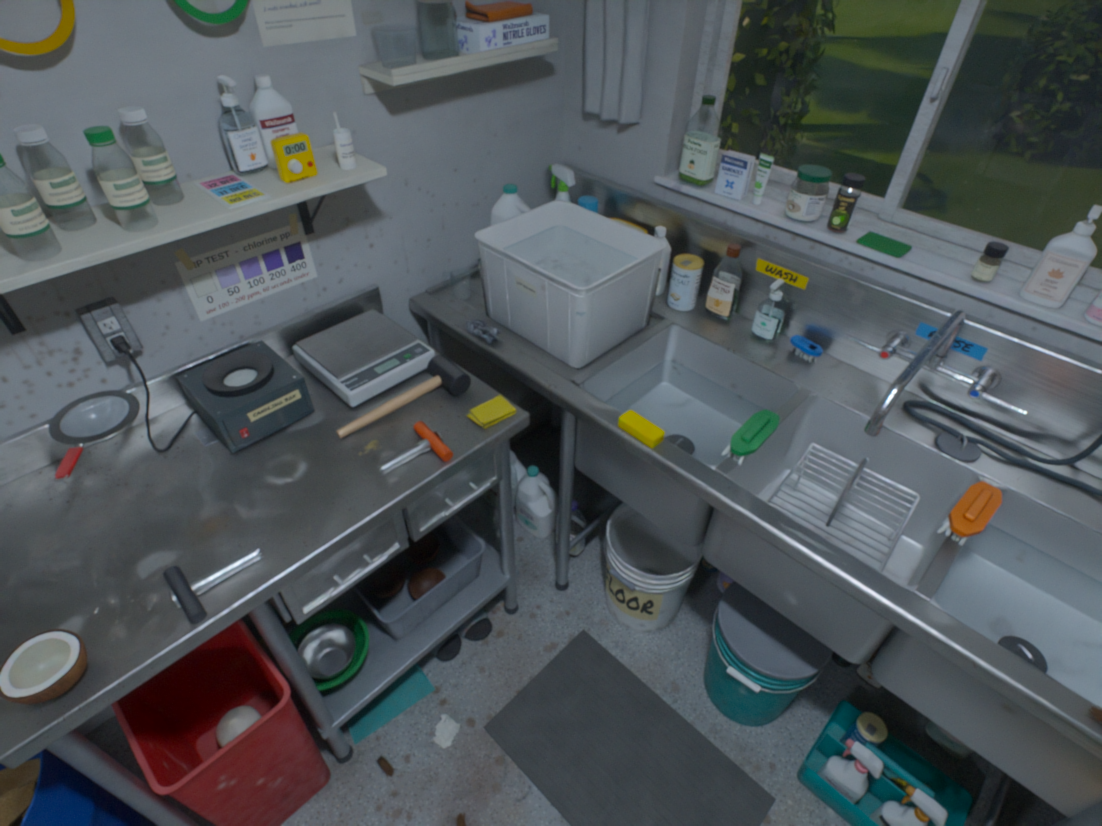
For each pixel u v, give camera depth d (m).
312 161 1.275
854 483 1.413
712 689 1.812
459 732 1.773
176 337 1.405
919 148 1.392
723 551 1.427
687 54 1.600
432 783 1.674
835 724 1.807
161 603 1.071
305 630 1.762
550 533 2.304
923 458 1.408
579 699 1.846
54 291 1.194
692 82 1.673
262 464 1.319
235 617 1.083
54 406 1.291
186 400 1.458
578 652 1.956
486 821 1.610
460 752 1.733
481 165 1.803
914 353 1.426
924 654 1.152
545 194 2.058
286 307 1.568
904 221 1.486
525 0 1.642
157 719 1.542
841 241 1.500
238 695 1.781
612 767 1.709
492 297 1.693
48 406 1.283
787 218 1.587
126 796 1.159
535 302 1.562
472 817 1.616
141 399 1.380
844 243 1.497
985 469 1.338
